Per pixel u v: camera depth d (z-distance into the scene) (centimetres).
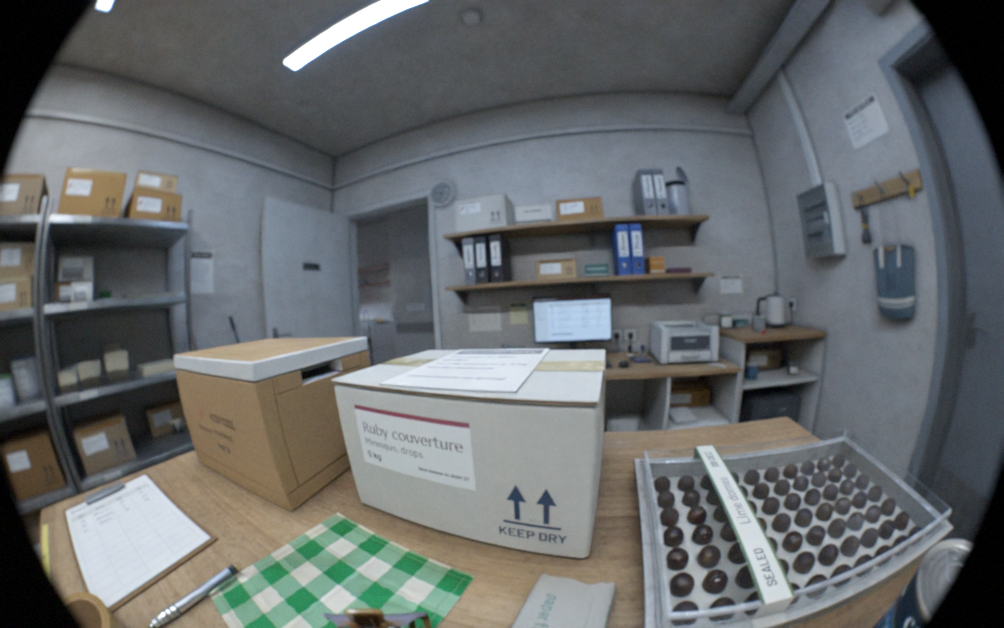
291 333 197.7
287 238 192.2
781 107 113.0
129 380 67.1
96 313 59.9
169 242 102.9
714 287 184.8
